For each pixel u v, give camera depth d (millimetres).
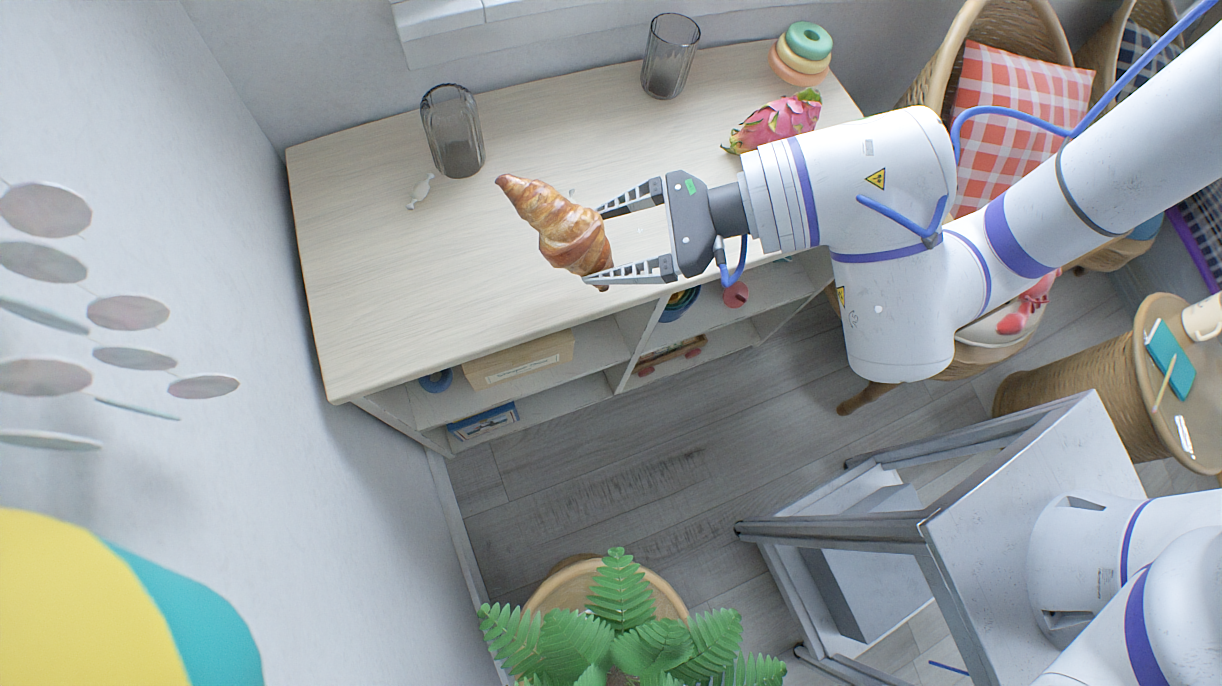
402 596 567
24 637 59
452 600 784
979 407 1283
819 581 930
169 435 262
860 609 848
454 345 542
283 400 442
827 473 1183
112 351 179
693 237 452
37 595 68
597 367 857
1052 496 523
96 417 205
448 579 813
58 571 77
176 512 245
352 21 510
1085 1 924
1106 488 533
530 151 636
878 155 374
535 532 1078
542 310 565
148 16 332
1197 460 754
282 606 316
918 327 408
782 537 879
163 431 257
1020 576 487
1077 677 268
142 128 307
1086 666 271
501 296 566
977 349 931
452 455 1079
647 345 879
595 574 666
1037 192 362
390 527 623
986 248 422
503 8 513
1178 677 190
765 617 1060
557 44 656
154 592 102
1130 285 1456
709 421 1199
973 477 562
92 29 252
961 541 496
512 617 447
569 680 451
